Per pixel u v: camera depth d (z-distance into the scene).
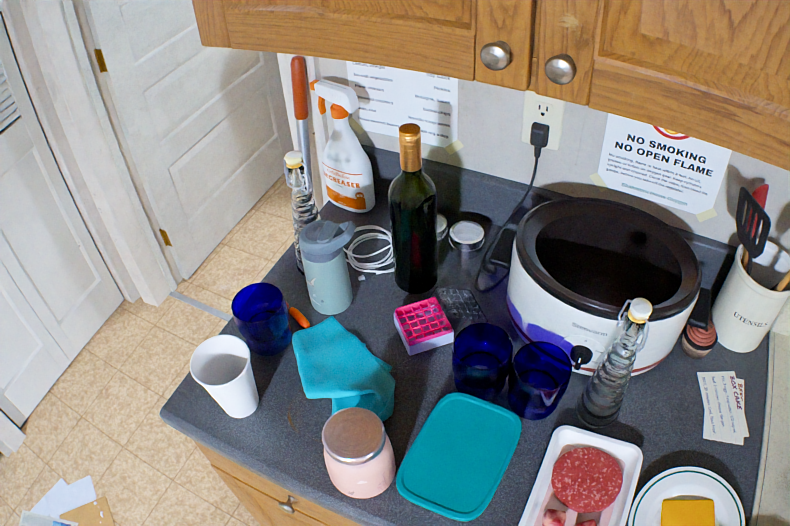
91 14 1.418
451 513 0.649
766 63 0.393
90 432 1.796
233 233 2.494
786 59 0.378
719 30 0.398
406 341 0.880
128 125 1.738
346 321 0.948
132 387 1.936
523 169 0.998
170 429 1.813
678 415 0.777
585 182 0.954
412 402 0.834
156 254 2.107
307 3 0.583
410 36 0.553
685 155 0.820
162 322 2.152
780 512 0.631
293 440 0.797
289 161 0.856
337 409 0.820
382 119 1.061
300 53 0.628
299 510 0.910
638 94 0.483
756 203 0.635
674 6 0.406
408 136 0.773
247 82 2.273
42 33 1.312
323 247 0.848
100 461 1.714
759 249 0.666
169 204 2.060
